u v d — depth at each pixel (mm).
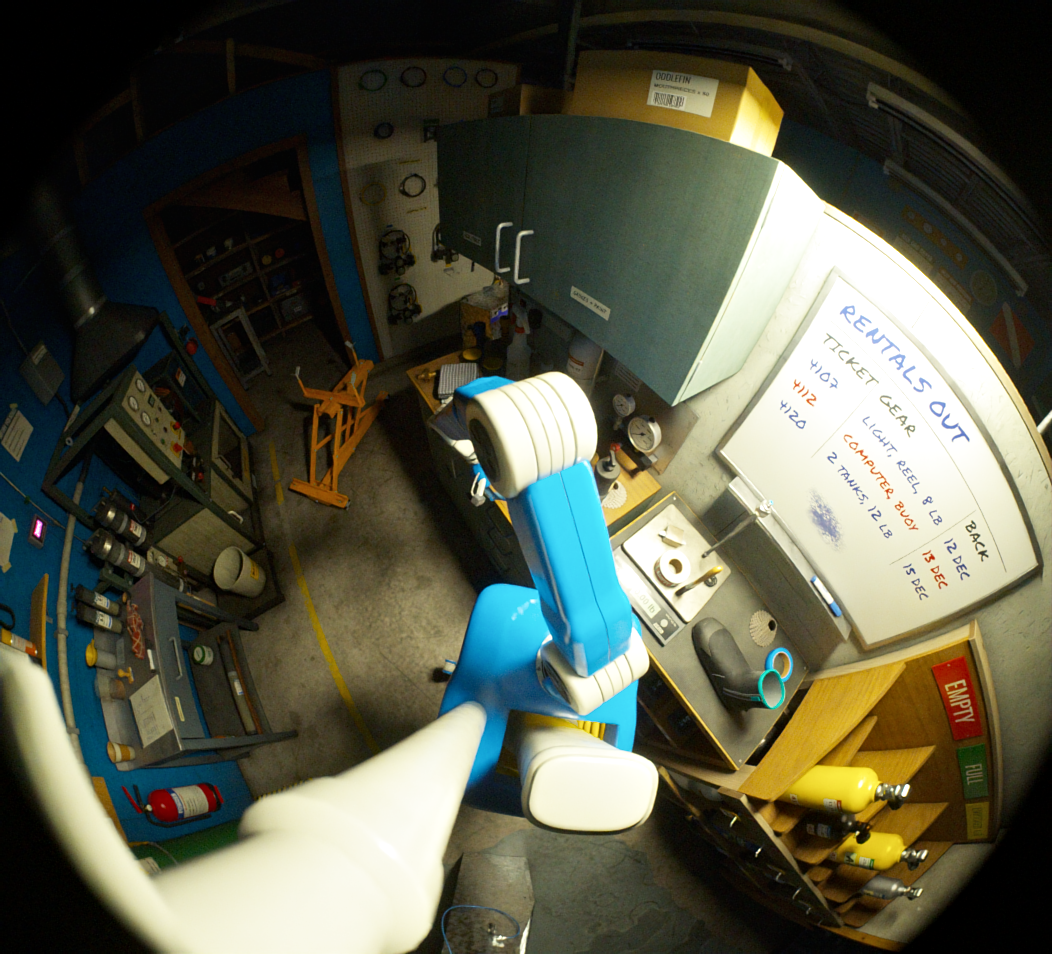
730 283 320
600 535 308
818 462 528
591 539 304
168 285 913
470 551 1833
